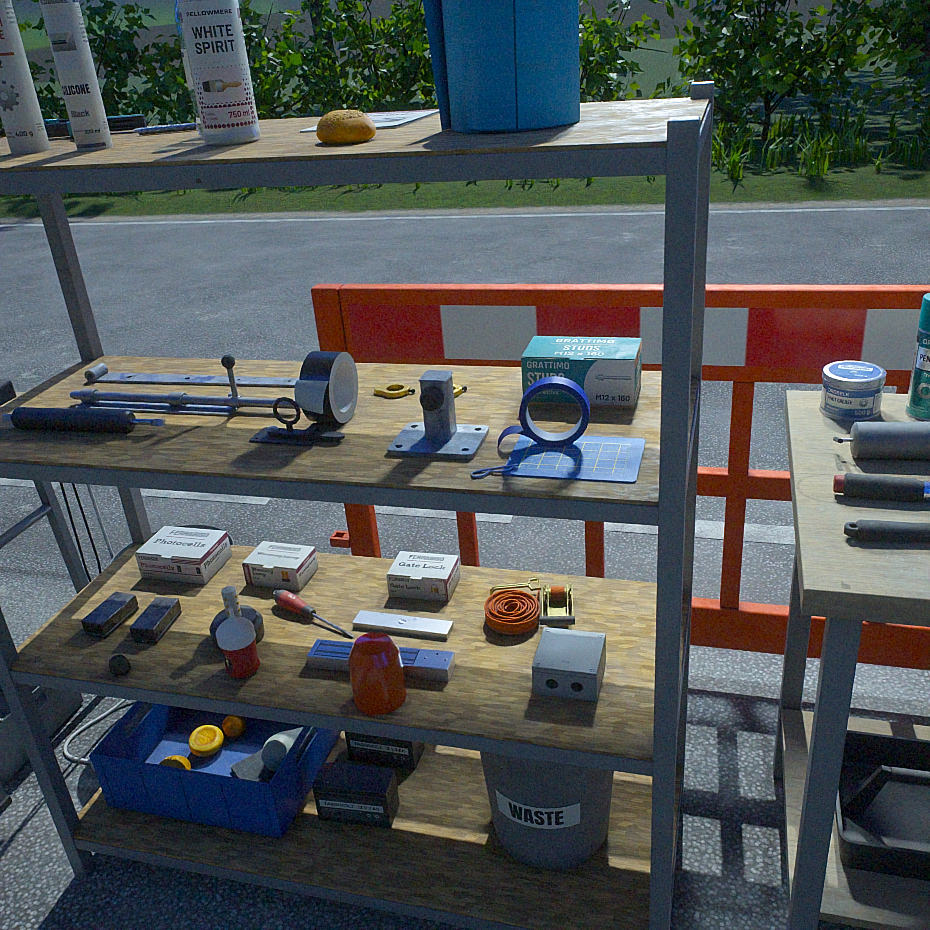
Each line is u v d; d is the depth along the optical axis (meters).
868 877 1.499
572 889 1.611
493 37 1.042
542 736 1.364
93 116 1.243
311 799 1.844
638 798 1.784
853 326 1.777
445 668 1.482
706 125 1.151
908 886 1.479
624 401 1.378
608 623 1.601
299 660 1.572
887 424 1.352
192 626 1.686
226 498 3.286
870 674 2.230
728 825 1.856
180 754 1.971
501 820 1.647
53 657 1.631
